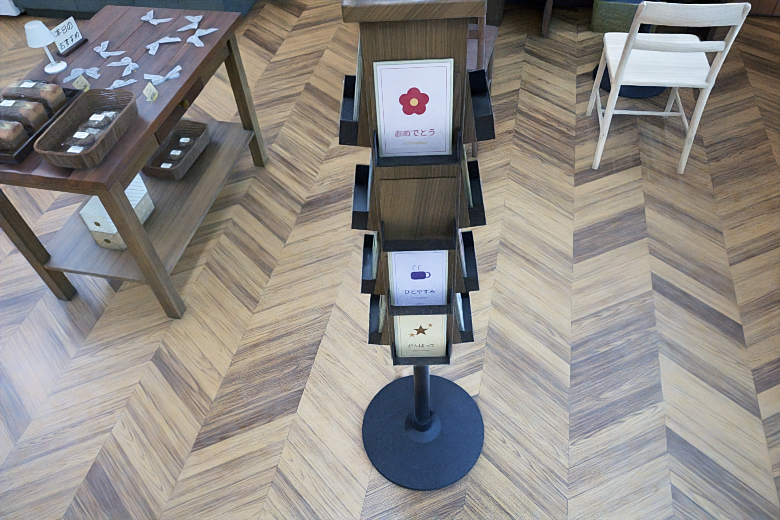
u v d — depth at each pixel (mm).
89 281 2414
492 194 2632
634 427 1872
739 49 3323
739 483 1739
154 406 2014
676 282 2248
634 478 1765
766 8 3521
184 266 2441
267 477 1828
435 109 872
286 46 3624
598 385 1976
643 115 2961
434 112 875
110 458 1897
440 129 893
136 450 1910
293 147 2941
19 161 1752
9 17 4107
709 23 2122
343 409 1968
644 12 2140
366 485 1794
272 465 1852
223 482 1824
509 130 2938
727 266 2286
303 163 2852
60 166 1727
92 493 1824
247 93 2563
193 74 2059
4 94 1897
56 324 2274
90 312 2304
